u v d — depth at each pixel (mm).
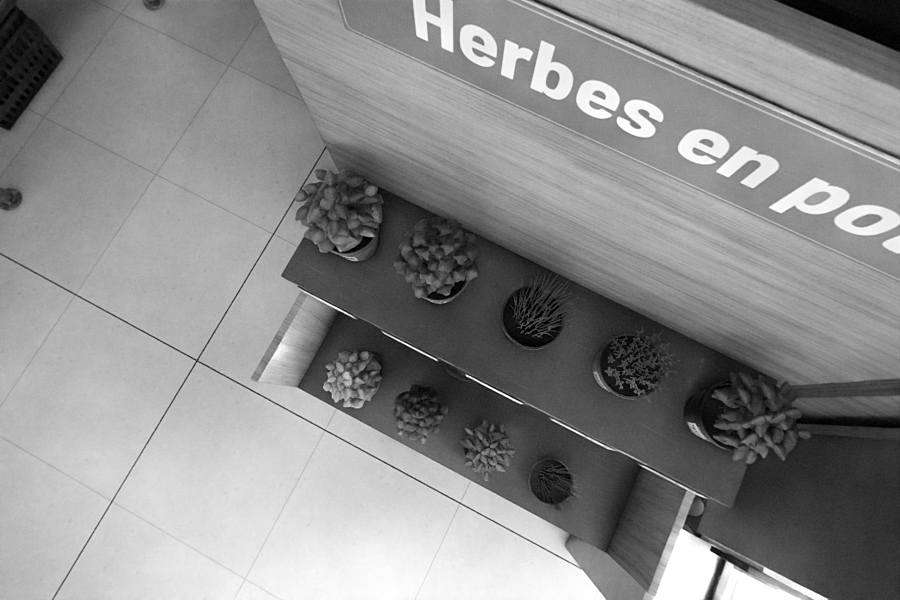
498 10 425
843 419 951
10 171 2166
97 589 1832
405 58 561
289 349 1188
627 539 1213
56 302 2050
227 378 1990
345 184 798
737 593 1167
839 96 354
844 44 338
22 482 1907
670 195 558
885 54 336
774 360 848
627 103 452
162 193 2149
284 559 1856
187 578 1841
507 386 922
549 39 427
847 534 802
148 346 2015
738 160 451
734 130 421
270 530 1876
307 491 1905
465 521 1886
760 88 378
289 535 1873
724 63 373
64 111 2226
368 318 947
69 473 1914
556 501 1187
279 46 674
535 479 1246
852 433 890
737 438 757
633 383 770
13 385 1981
